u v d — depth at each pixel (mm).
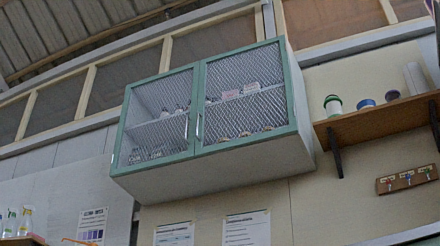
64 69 3260
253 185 1898
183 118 1976
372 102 1733
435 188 1523
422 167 1584
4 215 2389
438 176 1529
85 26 3538
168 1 3299
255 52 2018
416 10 2824
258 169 1803
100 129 2684
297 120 1649
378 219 1561
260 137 1648
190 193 1966
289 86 1741
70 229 2188
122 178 1872
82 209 2240
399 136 1731
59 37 3591
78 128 2710
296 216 1721
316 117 1975
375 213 1581
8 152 2949
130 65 3357
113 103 3645
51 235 2221
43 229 2276
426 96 1557
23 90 3431
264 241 1711
